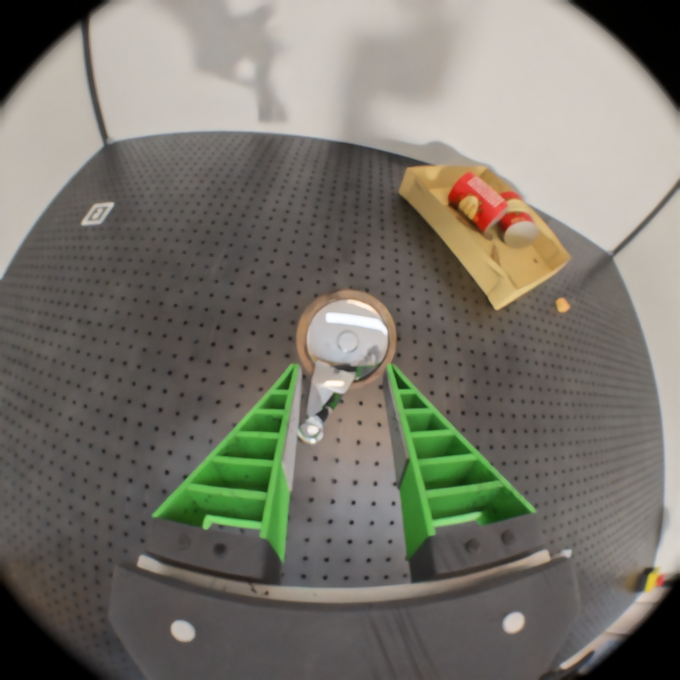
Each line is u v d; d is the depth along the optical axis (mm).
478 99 464
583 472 369
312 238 468
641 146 341
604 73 225
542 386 427
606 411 436
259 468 89
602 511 337
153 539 58
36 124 241
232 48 383
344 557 280
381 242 491
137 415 305
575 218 696
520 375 427
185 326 366
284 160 563
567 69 284
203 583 57
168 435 304
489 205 482
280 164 554
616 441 410
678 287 442
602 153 447
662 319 524
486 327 455
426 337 424
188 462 296
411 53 392
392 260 477
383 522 305
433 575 56
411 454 92
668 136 231
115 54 289
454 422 374
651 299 576
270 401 123
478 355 428
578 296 566
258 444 102
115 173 488
